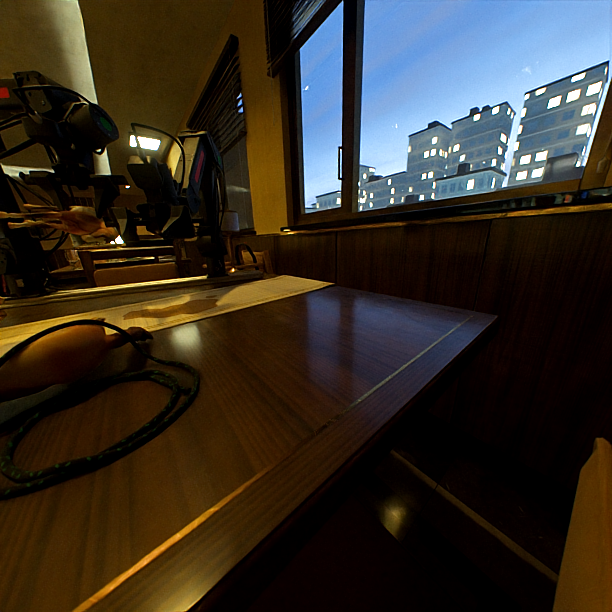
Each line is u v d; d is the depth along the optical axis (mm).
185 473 134
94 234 402
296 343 289
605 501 80
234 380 220
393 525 687
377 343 277
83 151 451
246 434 158
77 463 136
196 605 86
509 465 775
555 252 590
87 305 546
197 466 138
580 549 79
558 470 677
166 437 160
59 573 96
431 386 201
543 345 645
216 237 672
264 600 255
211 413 180
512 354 706
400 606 248
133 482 131
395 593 257
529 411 702
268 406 184
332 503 130
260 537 103
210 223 686
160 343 312
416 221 846
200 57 1899
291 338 304
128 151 3693
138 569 95
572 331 596
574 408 623
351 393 193
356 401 183
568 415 635
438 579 576
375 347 268
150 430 161
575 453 640
